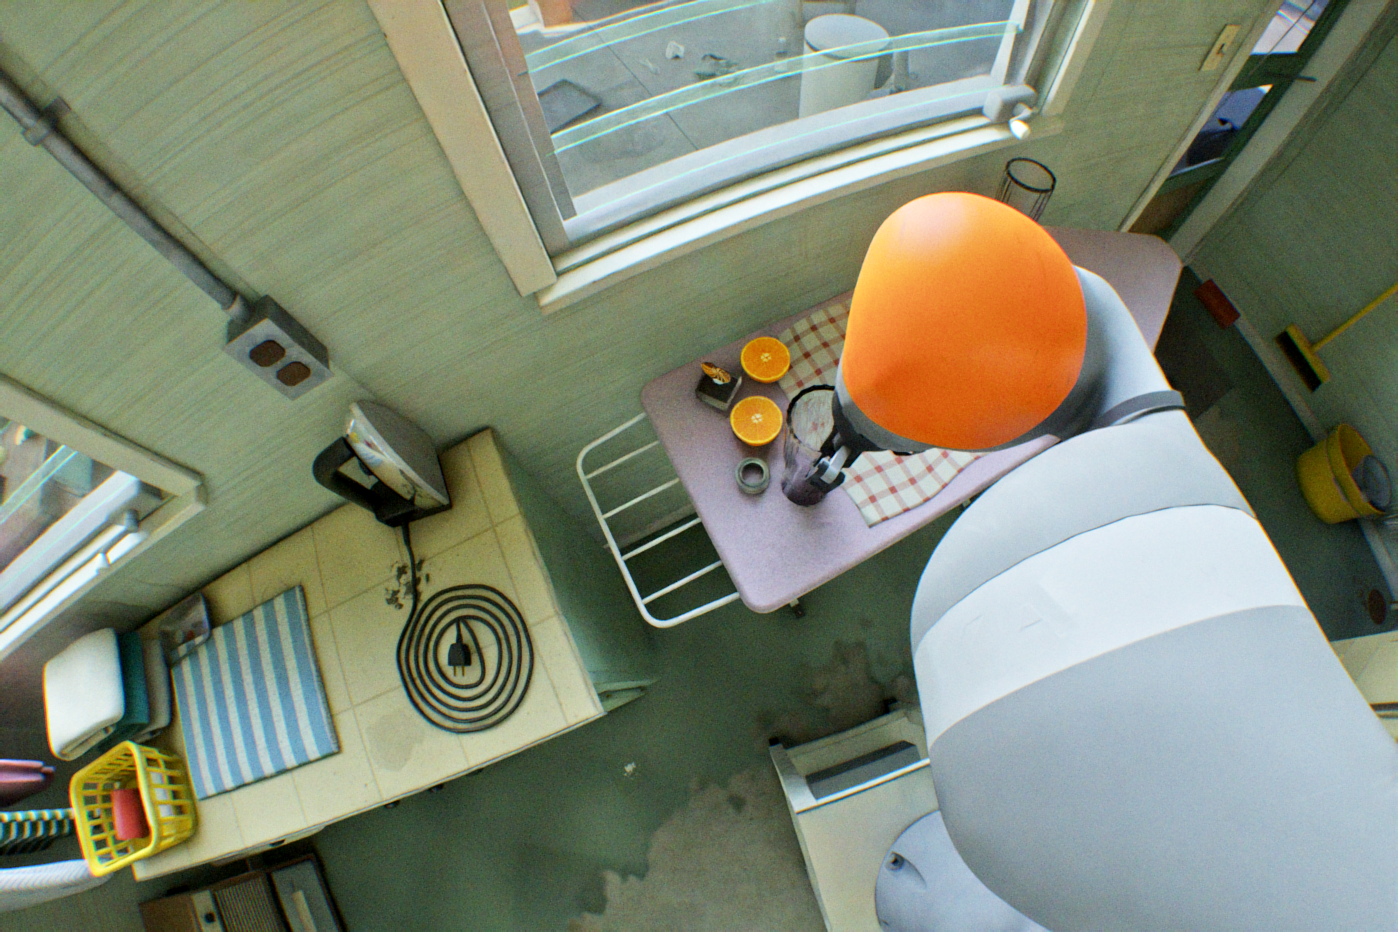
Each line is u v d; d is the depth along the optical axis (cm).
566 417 90.7
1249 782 7.6
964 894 48.6
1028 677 12.1
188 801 61.0
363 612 71.8
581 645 78.1
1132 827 9.0
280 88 29.6
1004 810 11.8
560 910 129.4
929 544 157.5
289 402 56.9
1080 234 87.1
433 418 74.0
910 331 22.7
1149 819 8.8
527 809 139.9
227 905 92.6
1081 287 23.5
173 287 36.9
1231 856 7.2
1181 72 68.8
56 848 70.7
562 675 67.5
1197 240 168.4
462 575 72.8
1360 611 130.9
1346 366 131.4
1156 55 63.0
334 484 62.5
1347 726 7.1
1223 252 167.5
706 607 71.9
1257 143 123.9
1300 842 6.3
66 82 18.9
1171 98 75.6
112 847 54.7
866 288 25.9
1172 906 7.8
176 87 24.6
